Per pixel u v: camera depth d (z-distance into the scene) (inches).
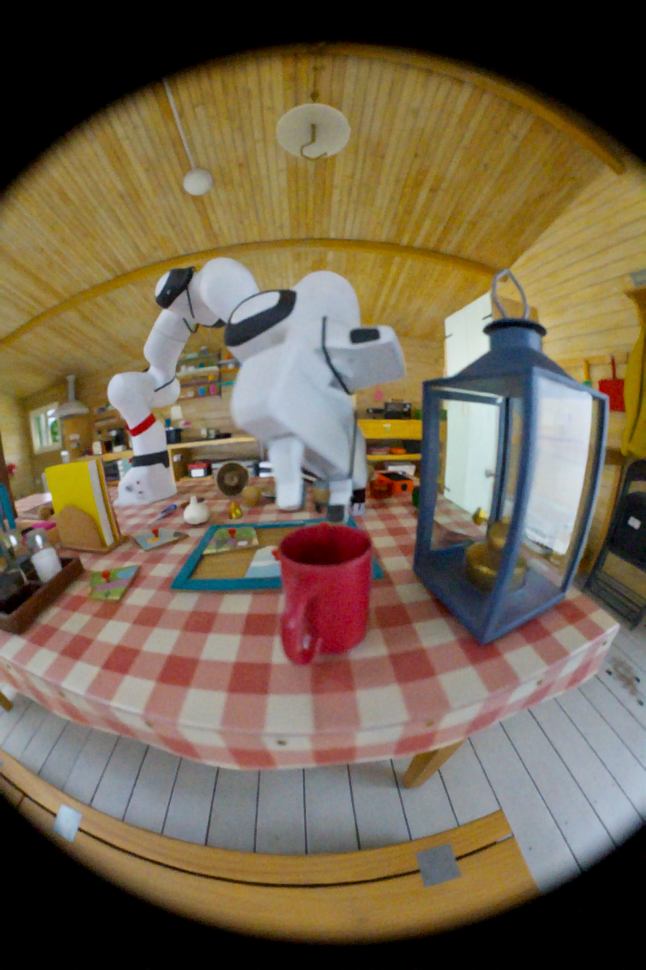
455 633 8.81
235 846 9.97
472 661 7.33
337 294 9.88
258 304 10.11
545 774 13.80
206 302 14.75
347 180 37.30
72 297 50.51
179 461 116.54
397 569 13.71
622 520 37.08
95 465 13.48
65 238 27.77
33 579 8.91
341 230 55.58
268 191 38.86
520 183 28.08
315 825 13.47
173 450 110.10
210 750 5.43
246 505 23.78
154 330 19.99
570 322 46.92
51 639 6.21
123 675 6.04
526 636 7.81
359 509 22.92
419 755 15.27
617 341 34.34
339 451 9.65
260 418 6.21
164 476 27.16
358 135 24.10
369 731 5.53
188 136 17.58
